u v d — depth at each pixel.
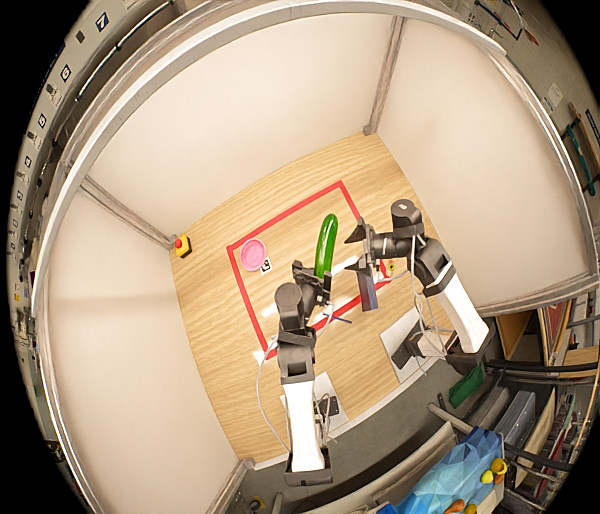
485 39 0.158
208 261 0.848
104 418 0.181
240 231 0.878
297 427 0.316
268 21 0.113
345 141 0.991
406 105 0.700
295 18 0.120
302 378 0.356
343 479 1.161
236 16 0.106
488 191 0.495
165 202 0.669
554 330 0.611
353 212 0.895
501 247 0.507
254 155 0.790
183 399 0.548
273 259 0.849
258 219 0.890
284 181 0.934
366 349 0.765
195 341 0.766
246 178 0.877
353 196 0.914
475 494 0.392
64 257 0.191
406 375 0.721
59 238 0.172
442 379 1.339
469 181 0.567
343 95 0.735
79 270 0.252
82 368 0.175
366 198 0.912
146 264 0.634
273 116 0.673
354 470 1.182
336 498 1.107
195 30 0.266
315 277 0.469
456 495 0.421
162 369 0.514
